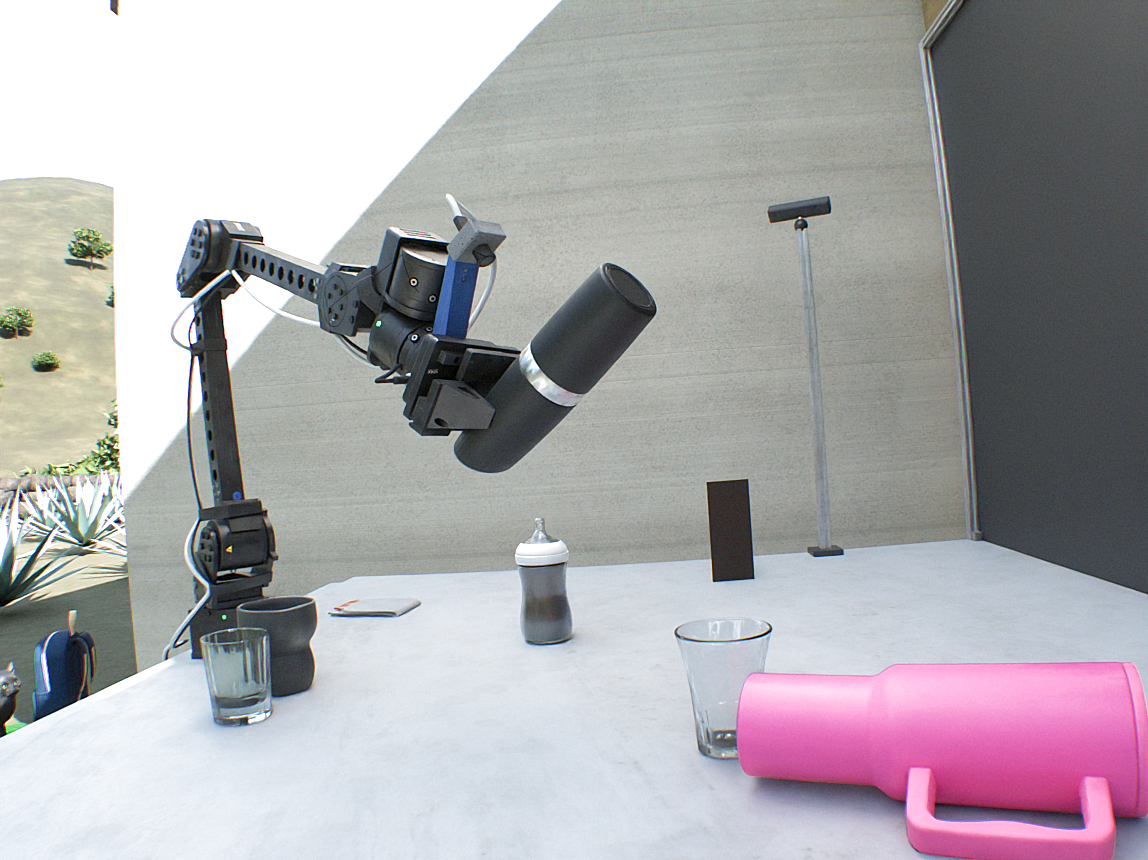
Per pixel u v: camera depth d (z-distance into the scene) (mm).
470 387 639
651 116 2051
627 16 2063
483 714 769
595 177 2063
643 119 2053
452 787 599
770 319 2012
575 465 2055
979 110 1394
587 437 2053
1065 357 1173
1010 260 1337
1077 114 1066
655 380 2038
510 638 1074
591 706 775
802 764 525
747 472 2011
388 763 652
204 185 2176
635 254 2049
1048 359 1229
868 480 1980
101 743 703
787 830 494
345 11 2144
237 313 2157
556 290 2068
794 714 531
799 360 2003
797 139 2013
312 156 2144
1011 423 1385
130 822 540
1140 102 918
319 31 2151
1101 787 424
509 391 611
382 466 2106
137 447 2182
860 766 507
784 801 536
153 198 2193
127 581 6567
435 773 628
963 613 999
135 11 2216
